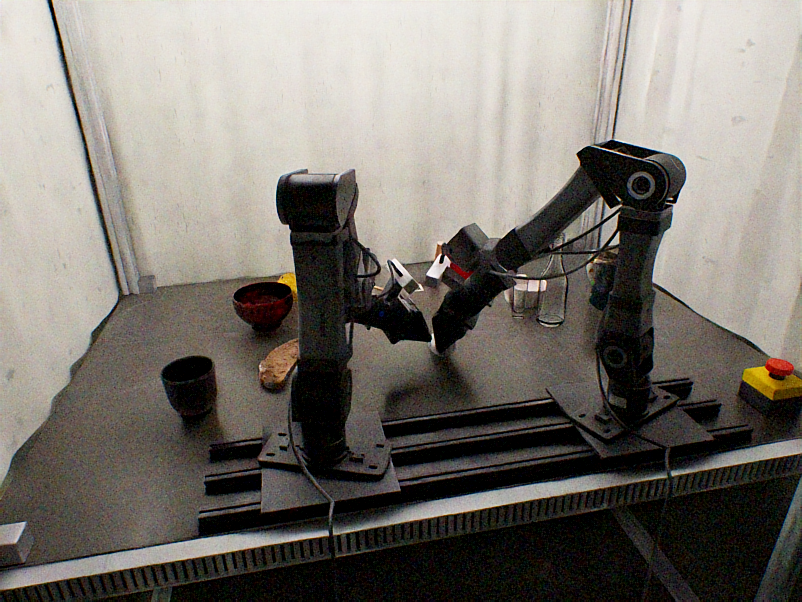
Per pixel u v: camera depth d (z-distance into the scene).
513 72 1.477
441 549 1.781
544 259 1.631
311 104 1.406
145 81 1.315
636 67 1.420
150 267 1.484
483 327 1.246
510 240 0.926
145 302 1.414
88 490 0.806
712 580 1.653
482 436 0.872
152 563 0.692
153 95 1.328
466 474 0.791
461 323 1.053
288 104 1.394
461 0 1.368
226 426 0.938
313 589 1.659
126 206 1.415
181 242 1.483
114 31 1.259
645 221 0.757
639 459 0.840
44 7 1.164
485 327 1.246
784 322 1.062
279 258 1.562
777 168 1.048
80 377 1.091
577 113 1.553
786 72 1.005
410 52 1.397
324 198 0.674
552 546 1.781
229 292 1.461
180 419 0.959
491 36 1.421
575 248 1.669
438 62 1.425
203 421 0.952
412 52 1.398
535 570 1.701
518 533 1.832
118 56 1.280
